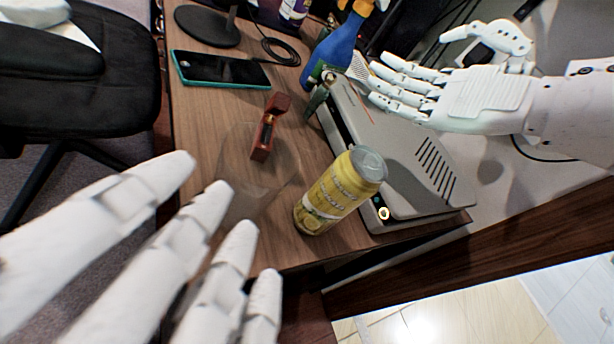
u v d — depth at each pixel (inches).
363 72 24.31
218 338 2.53
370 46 26.32
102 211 2.25
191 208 3.37
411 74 12.29
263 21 23.20
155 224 34.68
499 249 19.73
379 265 30.65
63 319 25.72
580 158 8.72
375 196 13.88
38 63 12.82
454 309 52.55
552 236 17.15
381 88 12.02
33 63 12.72
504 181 19.87
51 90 19.96
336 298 37.07
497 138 20.23
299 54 23.17
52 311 25.67
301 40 25.10
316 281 35.52
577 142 8.16
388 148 15.78
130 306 2.01
